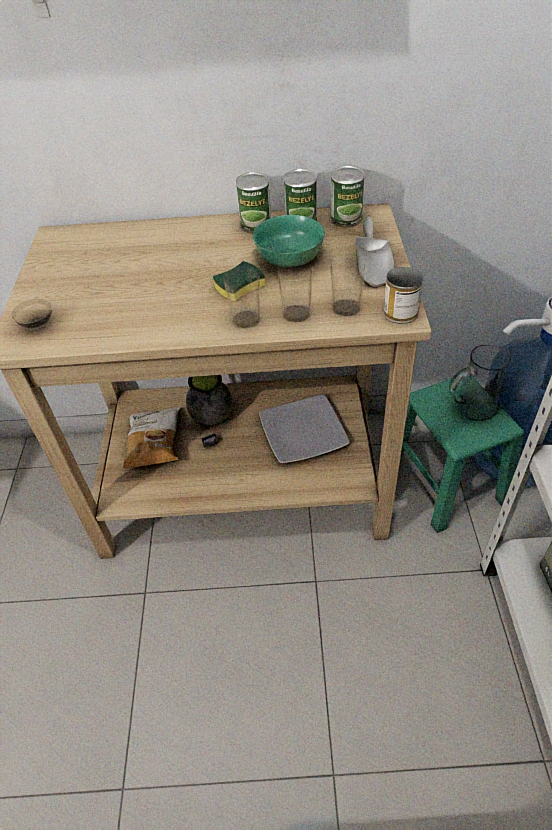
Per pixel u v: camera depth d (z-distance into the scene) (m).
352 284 1.248
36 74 1.238
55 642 1.541
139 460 1.617
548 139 1.387
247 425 1.739
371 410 2.005
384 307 1.164
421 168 1.422
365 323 1.162
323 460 1.641
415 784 1.295
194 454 1.676
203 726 1.392
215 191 1.439
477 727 1.364
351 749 1.346
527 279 1.667
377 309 1.189
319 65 1.251
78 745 1.377
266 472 1.622
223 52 1.225
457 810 1.260
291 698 1.424
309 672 1.462
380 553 1.668
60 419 1.967
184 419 1.766
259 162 1.393
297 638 1.519
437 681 1.434
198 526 1.753
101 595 1.623
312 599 1.587
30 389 1.211
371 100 1.306
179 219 1.455
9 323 1.212
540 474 1.212
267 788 1.303
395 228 1.384
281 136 1.353
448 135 1.369
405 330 1.142
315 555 1.674
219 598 1.601
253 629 1.540
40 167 1.377
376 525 1.639
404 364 1.210
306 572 1.640
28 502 1.838
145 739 1.379
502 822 1.243
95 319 1.208
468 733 1.356
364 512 1.760
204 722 1.397
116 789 1.316
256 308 1.208
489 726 1.364
